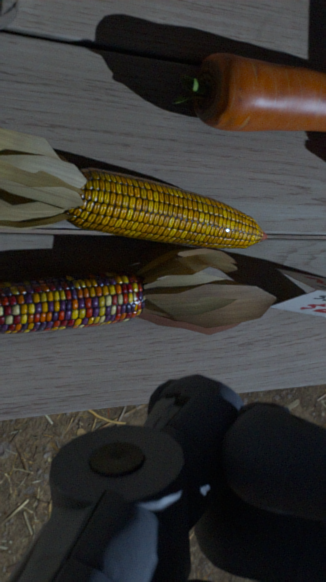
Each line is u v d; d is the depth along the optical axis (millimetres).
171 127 653
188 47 659
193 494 109
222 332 688
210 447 114
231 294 625
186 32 657
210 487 113
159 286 603
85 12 608
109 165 623
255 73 624
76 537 92
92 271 618
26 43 584
